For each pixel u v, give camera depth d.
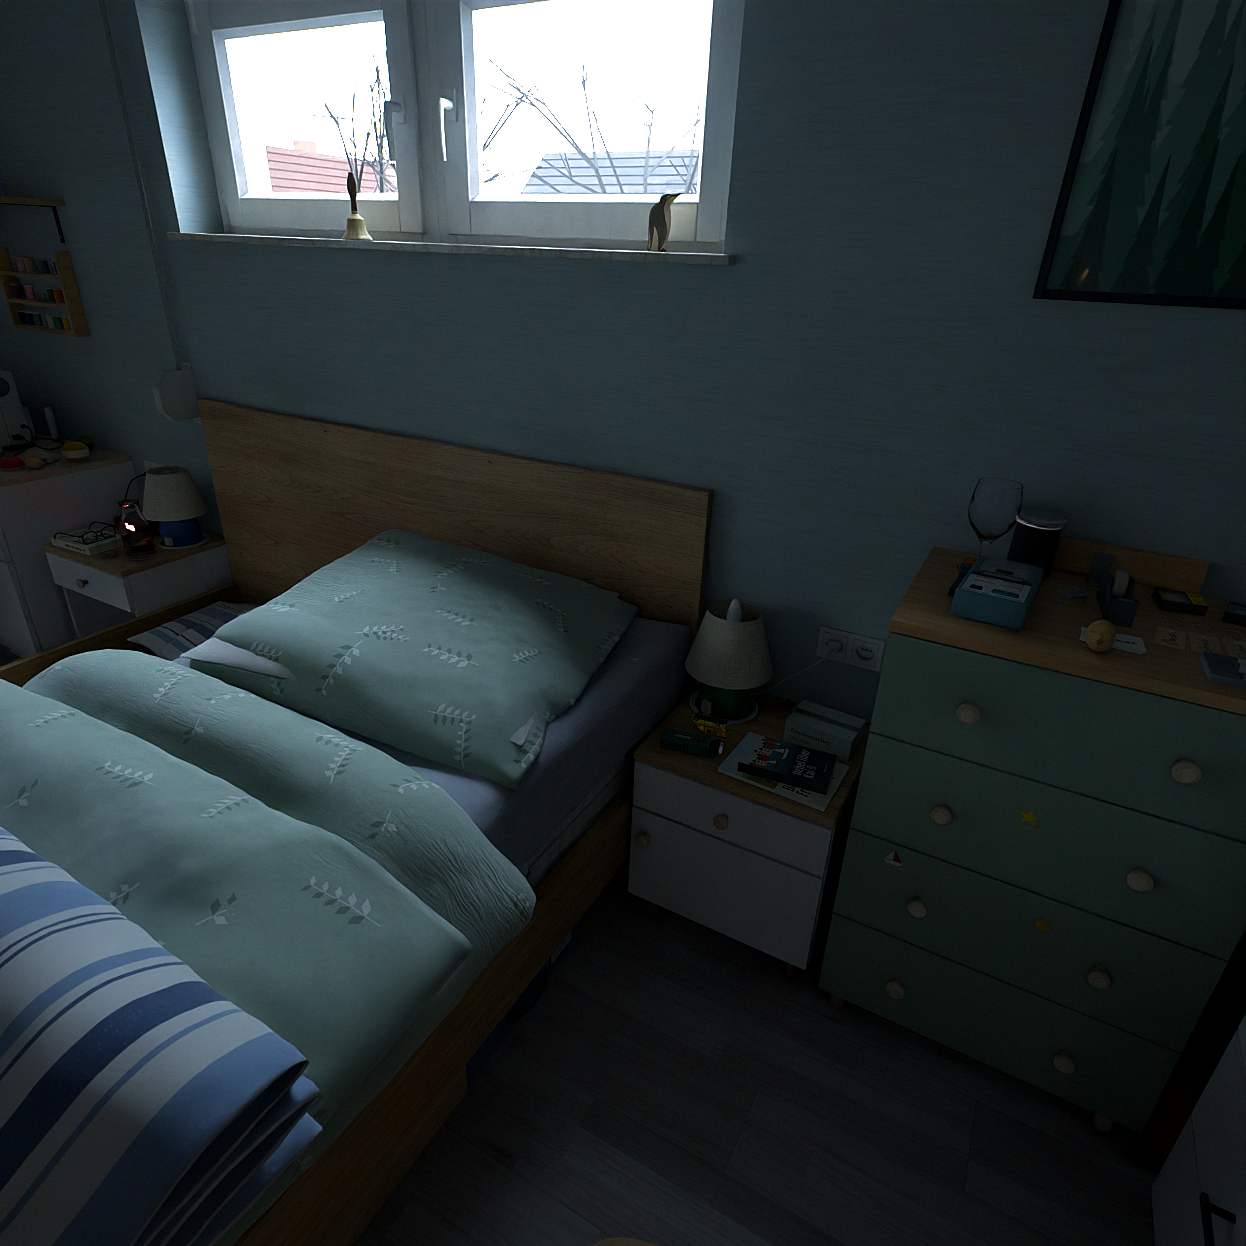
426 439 2.213
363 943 0.947
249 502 2.681
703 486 1.862
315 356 2.333
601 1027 1.697
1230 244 1.251
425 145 2.065
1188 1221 1.169
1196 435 1.366
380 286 2.119
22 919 0.780
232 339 2.483
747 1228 1.362
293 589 1.700
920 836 1.438
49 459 2.873
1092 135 1.284
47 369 3.062
